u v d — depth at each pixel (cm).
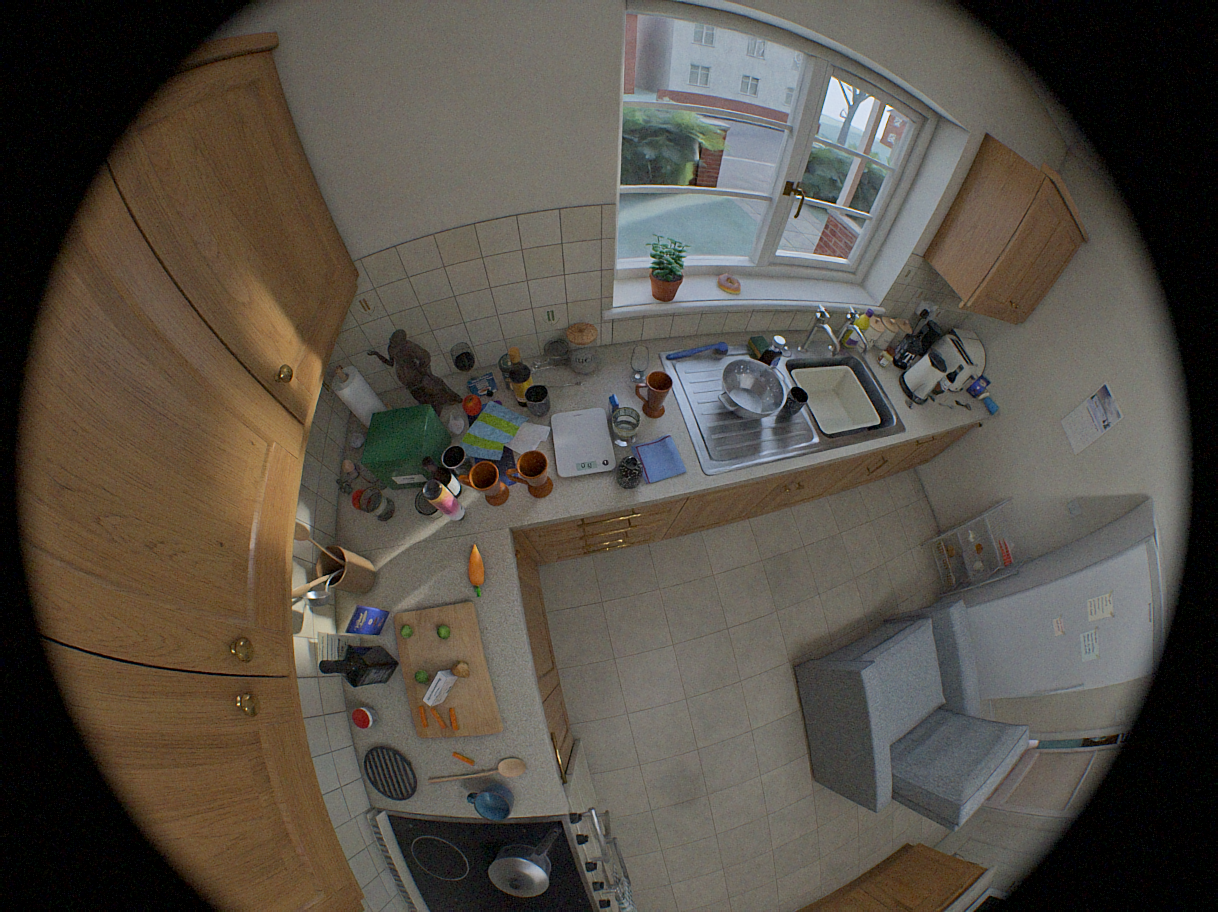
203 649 19.8
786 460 107.6
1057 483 84.2
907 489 201.5
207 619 22.2
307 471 85.1
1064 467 78.5
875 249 111.0
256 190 28.4
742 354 127.3
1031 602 72.7
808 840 104.6
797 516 194.2
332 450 100.7
